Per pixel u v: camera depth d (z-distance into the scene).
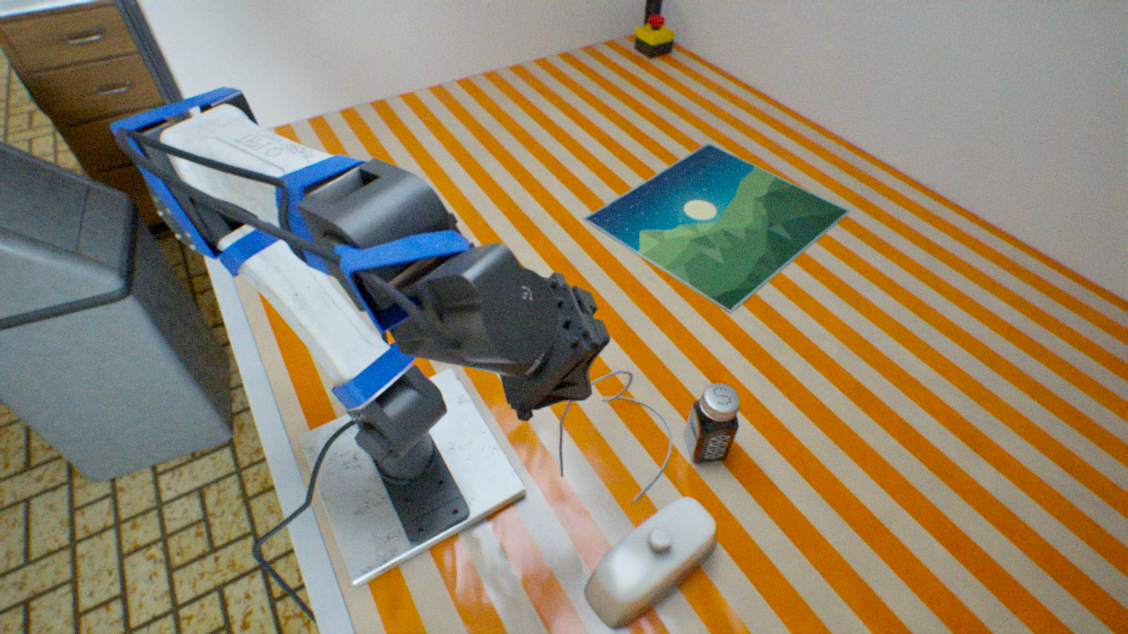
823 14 1.160
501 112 1.295
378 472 0.696
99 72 1.909
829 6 1.144
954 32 0.975
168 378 1.512
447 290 0.361
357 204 0.377
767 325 0.875
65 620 1.431
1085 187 0.902
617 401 0.783
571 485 0.702
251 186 0.434
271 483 1.673
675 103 1.325
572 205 1.070
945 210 1.064
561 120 1.273
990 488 0.701
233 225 0.546
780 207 1.065
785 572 0.635
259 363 0.828
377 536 0.644
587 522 0.672
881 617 0.605
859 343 0.852
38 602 1.458
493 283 0.347
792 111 1.302
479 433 0.732
